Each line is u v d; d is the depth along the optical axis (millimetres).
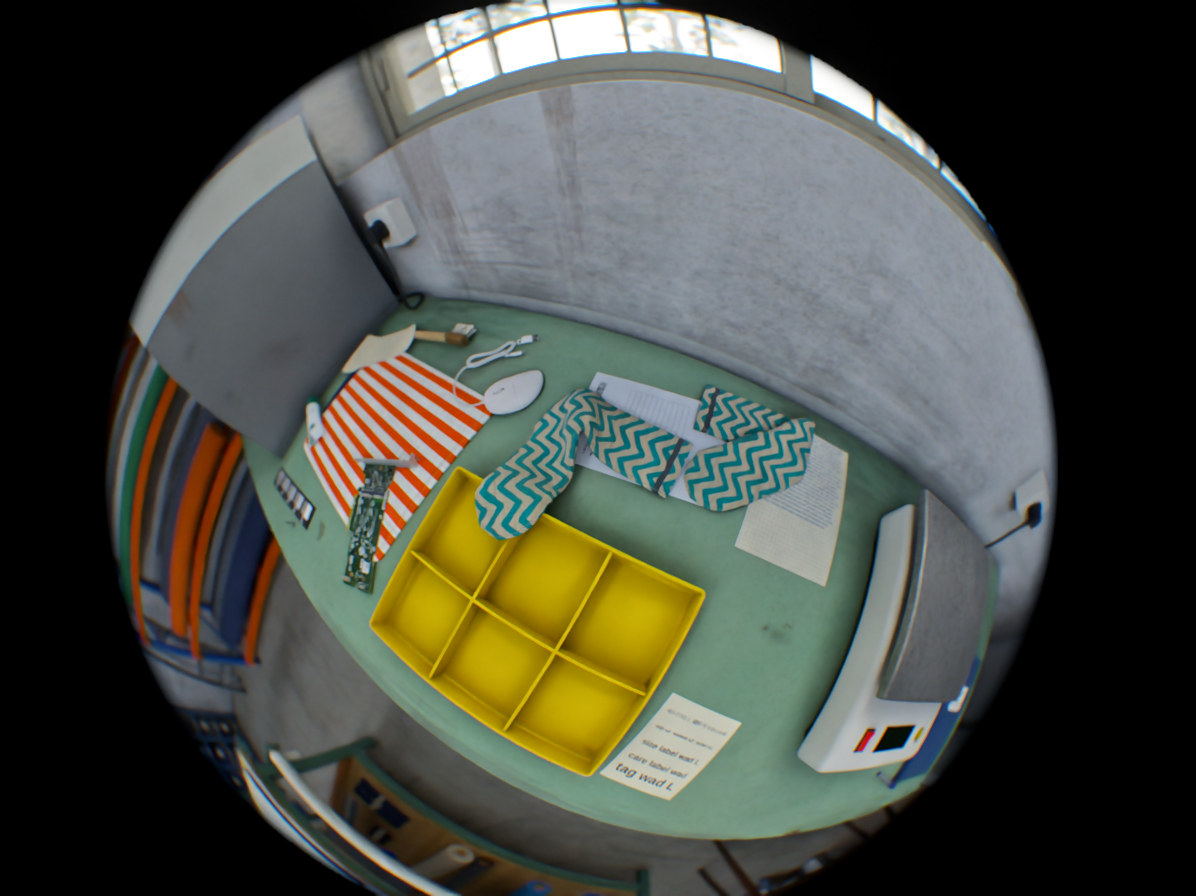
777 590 242
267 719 680
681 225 216
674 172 164
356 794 455
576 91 102
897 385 197
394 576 257
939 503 144
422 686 235
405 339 434
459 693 221
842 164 65
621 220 240
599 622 252
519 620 259
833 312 198
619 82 84
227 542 913
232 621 759
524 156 192
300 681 892
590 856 466
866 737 91
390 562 295
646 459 303
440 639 255
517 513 262
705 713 202
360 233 377
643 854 446
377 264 469
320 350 394
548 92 106
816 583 236
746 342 303
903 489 251
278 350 307
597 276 328
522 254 340
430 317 471
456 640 242
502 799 676
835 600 223
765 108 59
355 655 249
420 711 222
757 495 276
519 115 138
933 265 68
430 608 269
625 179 191
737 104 69
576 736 205
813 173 93
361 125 154
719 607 245
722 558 264
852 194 84
